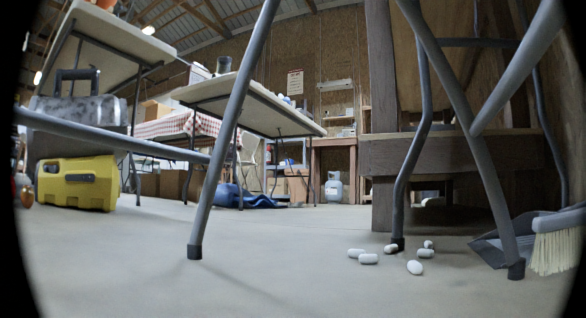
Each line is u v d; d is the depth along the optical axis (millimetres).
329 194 4572
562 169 359
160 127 2789
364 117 4786
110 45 1132
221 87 1877
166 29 6751
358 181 4680
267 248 557
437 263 385
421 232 770
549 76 527
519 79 118
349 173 4923
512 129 639
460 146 717
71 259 238
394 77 853
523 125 642
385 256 476
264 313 231
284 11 5982
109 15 943
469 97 1900
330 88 5000
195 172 3023
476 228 721
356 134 4661
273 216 1486
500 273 267
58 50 945
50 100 613
